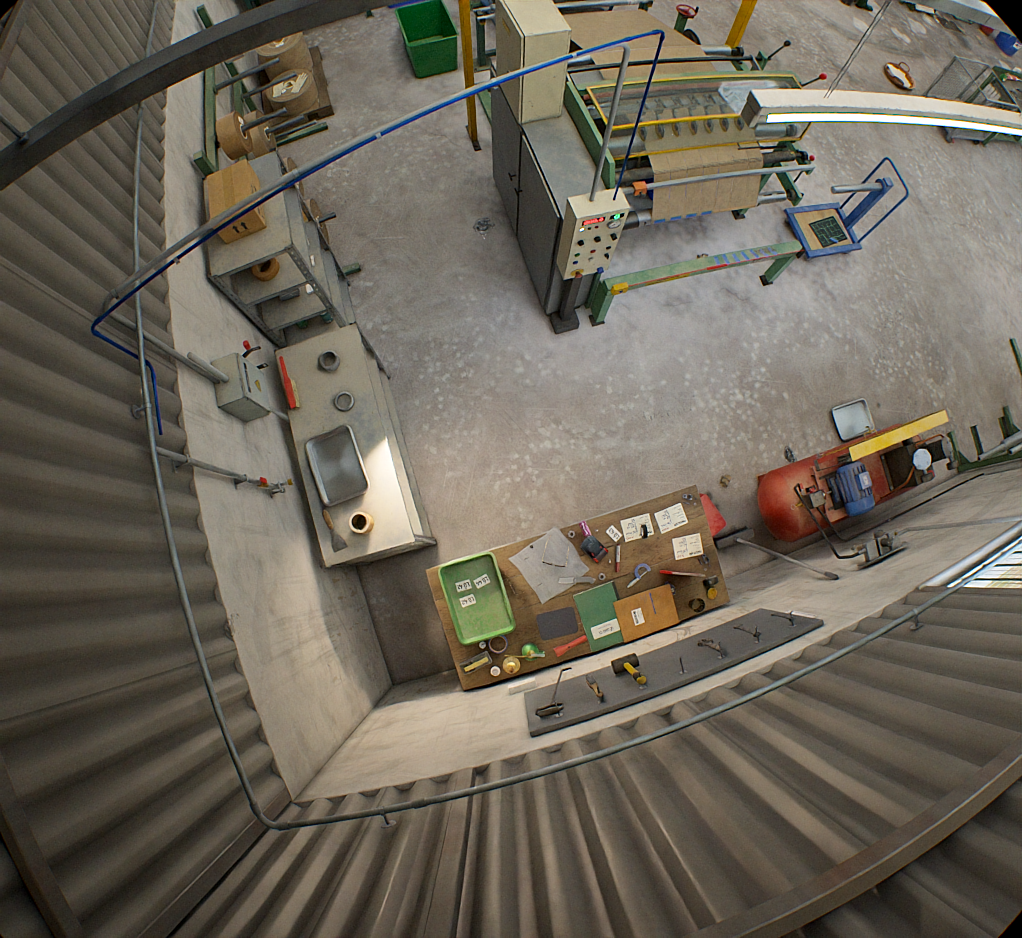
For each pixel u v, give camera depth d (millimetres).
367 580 3729
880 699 1127
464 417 3853
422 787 1631
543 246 3173
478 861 1108
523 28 2069
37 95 1040
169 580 1480
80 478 1170
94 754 900
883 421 3847
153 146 1904
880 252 4026
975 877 448
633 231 4018
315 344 2955
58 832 689
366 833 1347
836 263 4004
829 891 546
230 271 2332
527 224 3384
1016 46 4284
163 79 501
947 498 3099
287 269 2683
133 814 952
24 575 880
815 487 3035
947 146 4222
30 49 944
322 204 4060
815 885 572
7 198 947
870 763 918
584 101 2645
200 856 1090
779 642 1878
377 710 2959
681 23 3491
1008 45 4388
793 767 1062
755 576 3395
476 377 3885
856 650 1564
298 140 4146
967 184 4163
